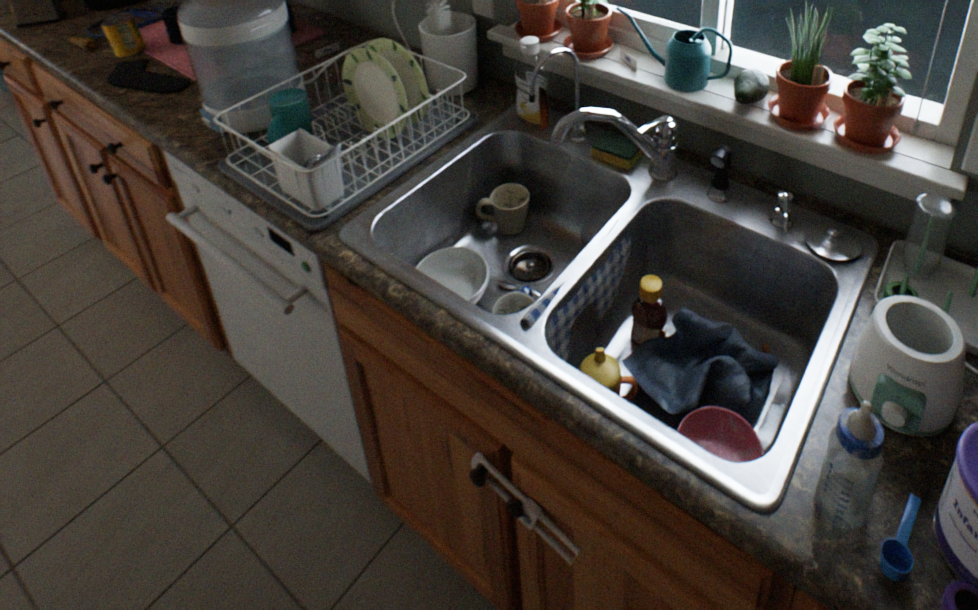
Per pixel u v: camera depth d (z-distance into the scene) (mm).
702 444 1071
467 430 1140
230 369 1993
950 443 881
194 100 1651
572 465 972
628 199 1310
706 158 1429
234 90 1597
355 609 1465
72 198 2319
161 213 1753
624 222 1252
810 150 1269
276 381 1737
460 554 1384
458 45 1605
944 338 900
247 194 1339
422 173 1384
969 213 1147
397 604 1473
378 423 1386
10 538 1595
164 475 1722
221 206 1476
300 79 1603
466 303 1088
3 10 2141
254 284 1381
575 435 957
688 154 1442
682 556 890
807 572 756
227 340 1878
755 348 1235
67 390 1936
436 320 1064
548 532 1111
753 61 1410
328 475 1719
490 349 1014
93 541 1588
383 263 1163
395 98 1411
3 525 1620
